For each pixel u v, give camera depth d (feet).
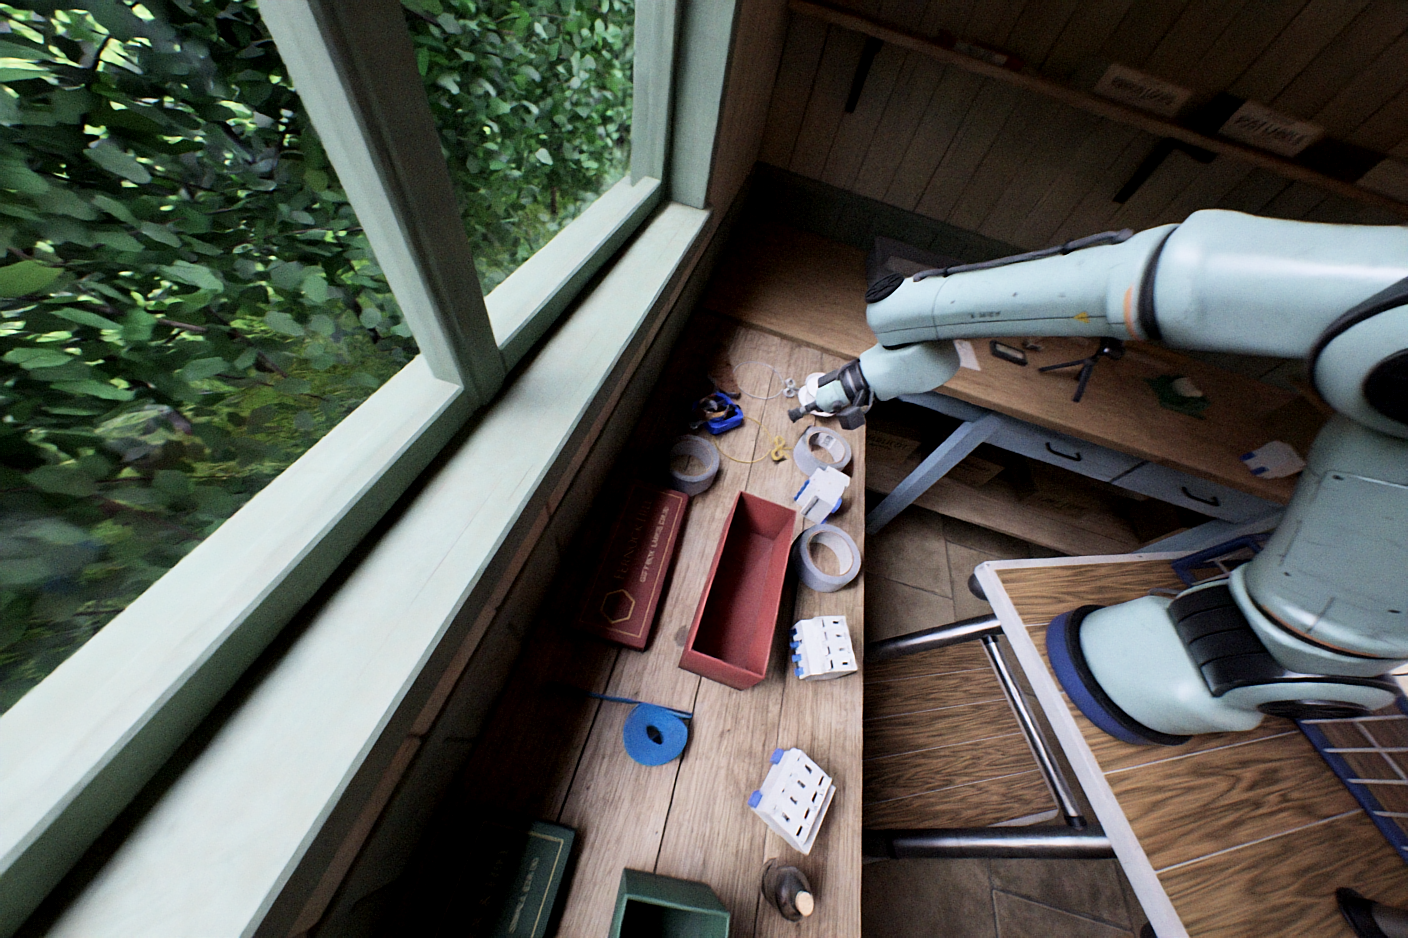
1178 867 1.517
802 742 1.857
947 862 3.932
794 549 2.377
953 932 3.647
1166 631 1.623
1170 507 5.678
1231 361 5.145
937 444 5.673
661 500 2.330
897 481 5.667
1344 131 3.548
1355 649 1.063
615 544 2.122
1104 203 4.284
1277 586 1.137
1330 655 1.121
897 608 5.395
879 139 4.319
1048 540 5.582
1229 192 4.007
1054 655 1.884
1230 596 1.425
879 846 3.284
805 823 1.476
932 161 4.354
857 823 1.723
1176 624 1.608
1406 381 0.660
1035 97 3.825
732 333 3.579
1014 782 4.030
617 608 1.937
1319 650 1.133
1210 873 1.524
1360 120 3.483
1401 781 1.700
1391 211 3.300
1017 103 3.889
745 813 1.669
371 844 1.057
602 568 2.035
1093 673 1.742
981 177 4.358
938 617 5.437
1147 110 3.305
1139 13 3.337
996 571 2.144
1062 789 2.846
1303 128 3.190
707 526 2.410
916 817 3.701
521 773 1.604
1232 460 3.991
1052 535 5.651
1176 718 1.545
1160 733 1.673
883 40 3.245
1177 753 1.766
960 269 1.331
